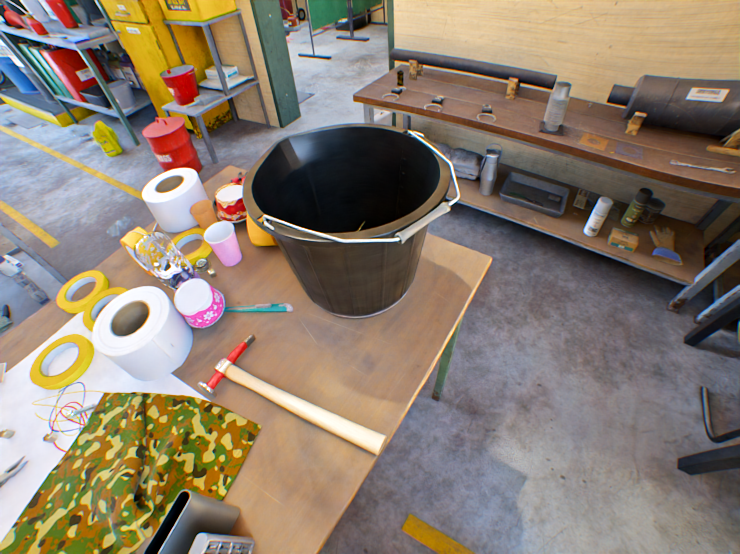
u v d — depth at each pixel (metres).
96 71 2.490
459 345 1.518
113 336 0.581
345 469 0.526
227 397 0.613
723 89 1.146
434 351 0.647
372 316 0.700
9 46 3.132
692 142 1.271
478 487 1.153
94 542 0.469
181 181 0.919
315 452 0.546
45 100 3.618
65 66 2.838
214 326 0.713
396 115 2.247
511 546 1.029
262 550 0.458
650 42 1.311
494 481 1.161
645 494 1.085
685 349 1.405
